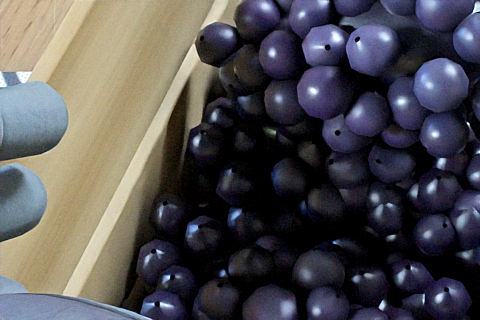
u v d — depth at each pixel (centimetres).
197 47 34.8
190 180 38.4
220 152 35.6
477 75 30.6
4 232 19.1
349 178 32.9
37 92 18.2
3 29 49.2
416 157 37.2
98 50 30.1
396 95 29.8
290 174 33.8
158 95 34.3
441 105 27.8
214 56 34.5
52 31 48.6
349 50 28.8
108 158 32.1
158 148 35.2
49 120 18.2
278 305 30.5
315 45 29.7
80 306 8.1
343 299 30.6
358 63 28.7
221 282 31.6
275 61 31.2
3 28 49.3
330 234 35.2
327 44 29.6
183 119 36.6
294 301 30.5
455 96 27.6
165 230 34.5
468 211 32.3
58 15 49.1
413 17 29.6
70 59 28.8
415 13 29.6
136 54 32.3
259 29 32.3
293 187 33.8
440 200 32.5
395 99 29.8
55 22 48.9
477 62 28.1
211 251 33.2
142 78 33.0
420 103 28.1
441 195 32.4
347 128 30.9
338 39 29.7
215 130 35.6
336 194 33.2
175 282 32.5
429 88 27.6
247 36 32.8
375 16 30.1
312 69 29.8
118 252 34.2
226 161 37.7
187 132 37.2
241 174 34.8
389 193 33.0
